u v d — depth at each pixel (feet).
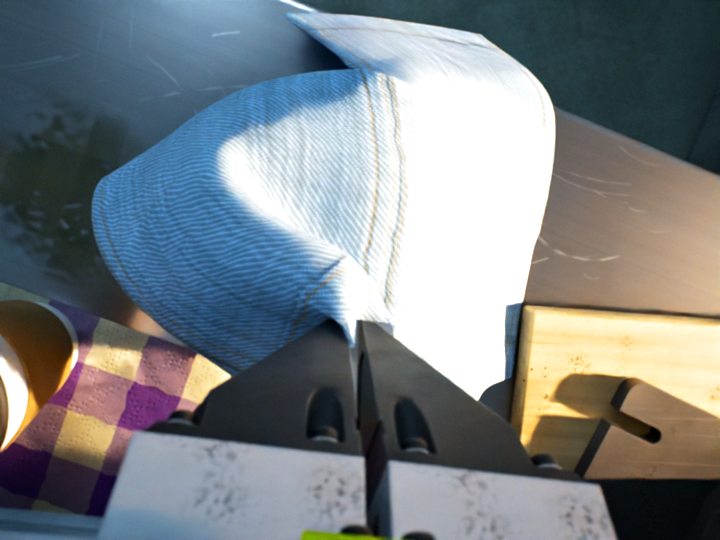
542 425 1.004
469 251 0.852
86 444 1.020
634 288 1.039
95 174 0.975
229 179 0.621
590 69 3.793
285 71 0.972
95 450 1.022
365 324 0.570
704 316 1.051
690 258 1.038
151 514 0.319
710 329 1.000
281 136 0.660
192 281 0.631
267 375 0.450
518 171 0.973
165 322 0.696
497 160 0.940
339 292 0.561
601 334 0.991
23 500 1.025
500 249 0.967
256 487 0.342
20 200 0.972
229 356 0.671
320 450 0.376
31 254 0.984
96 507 1.033
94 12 0.948
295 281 0.569
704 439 0.985
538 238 1.022
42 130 0.963
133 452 0.344
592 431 1.009
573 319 0.986
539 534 0.354
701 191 1.026
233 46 0.963
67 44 0.951
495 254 0.957
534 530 0.355
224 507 0.330
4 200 0.972
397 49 0.874
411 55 0.875
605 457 0.980
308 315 0.575
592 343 0.992
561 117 1.001
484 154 0.912
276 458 0.358
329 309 0.552
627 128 3.845
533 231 1.007
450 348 0.766
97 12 0.948
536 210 1.002
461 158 0.809
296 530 0.328
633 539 0.999
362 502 0.347
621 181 1.018
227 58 0.965
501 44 3.749
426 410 0.444
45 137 0.963
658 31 3.788
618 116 3.834
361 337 0.563
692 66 3.822
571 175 1.013
